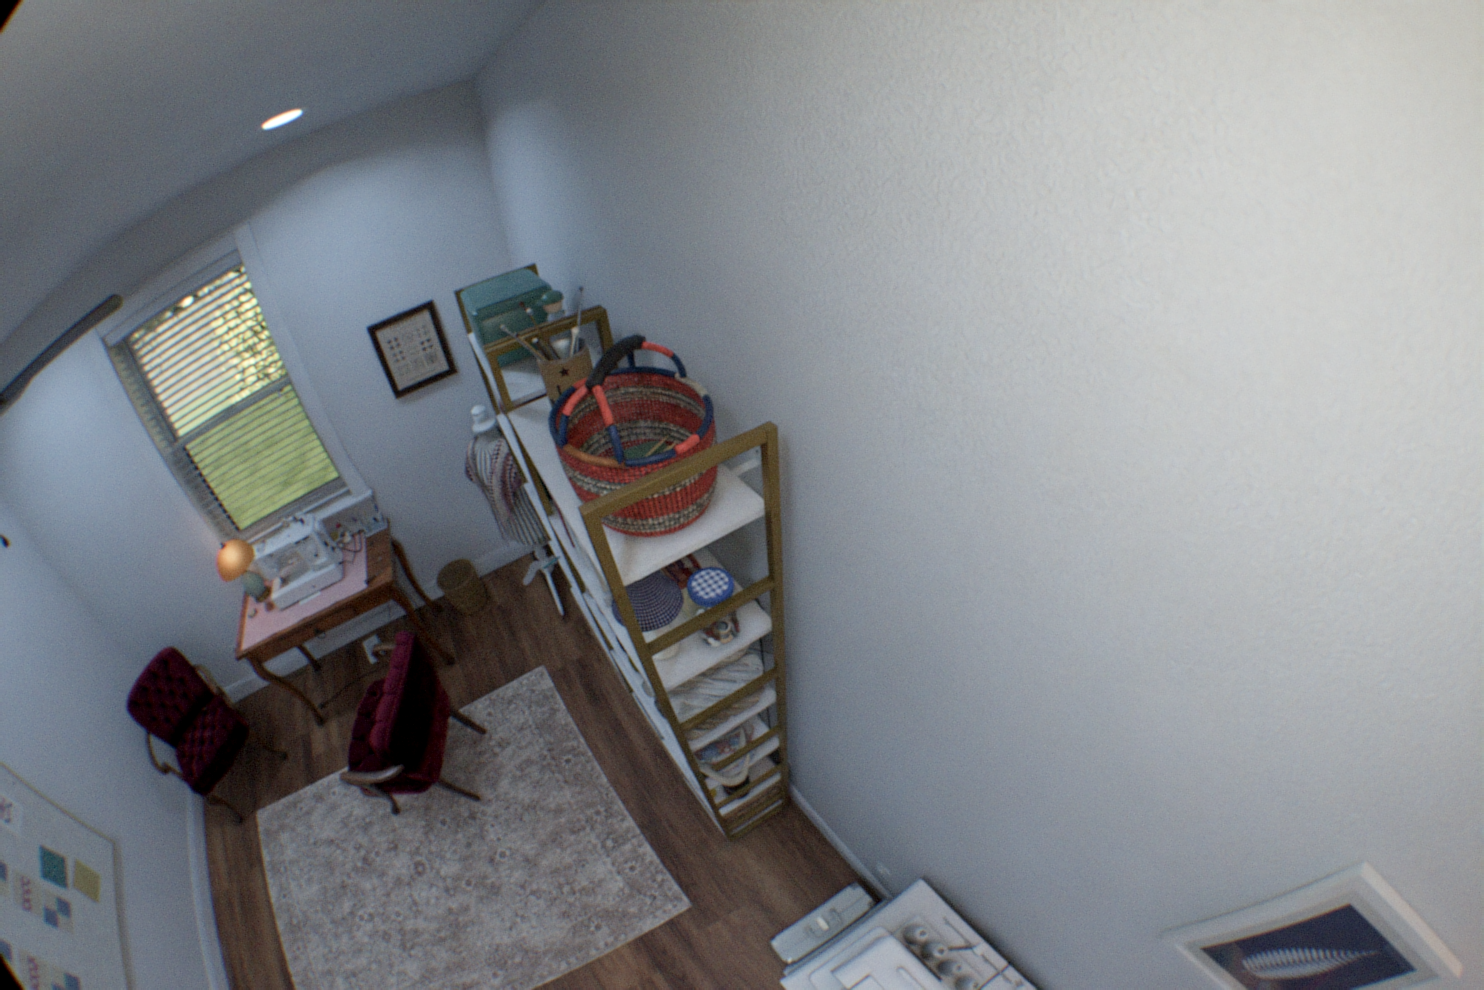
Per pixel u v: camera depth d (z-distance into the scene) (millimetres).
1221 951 350
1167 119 226
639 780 2151
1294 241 193
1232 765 350
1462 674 123
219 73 398
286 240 1552
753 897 1732
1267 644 302
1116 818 521
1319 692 256
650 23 614
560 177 1233
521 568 3176
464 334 2349
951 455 569
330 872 1604
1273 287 221
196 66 317
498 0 731
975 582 619
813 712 1346
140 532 1531
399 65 991
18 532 837
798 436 827
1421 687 161
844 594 922
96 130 226
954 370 513
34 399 820
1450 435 128
